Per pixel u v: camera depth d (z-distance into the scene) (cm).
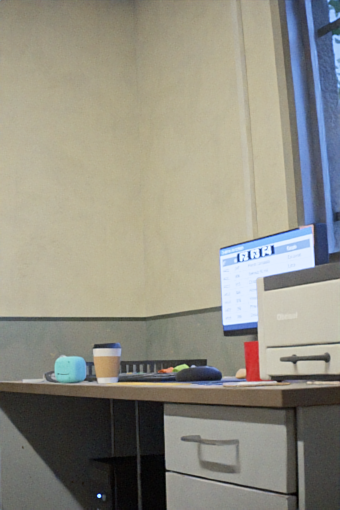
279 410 132.6
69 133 348.5
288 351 163.4
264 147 272.3
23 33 348.9
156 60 346.8
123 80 361.3
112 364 208.3
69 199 343.6
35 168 340.8
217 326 294.6
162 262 335.0
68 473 284.9
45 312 332.2
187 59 322.2
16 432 281.2
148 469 257.0
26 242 334.3
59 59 352.5
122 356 340.1
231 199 289.8
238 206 285.5
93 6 362.5
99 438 290.9
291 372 162.1
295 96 263.1
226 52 295.8
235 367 282.5
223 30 298.0
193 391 153.2
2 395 281.8
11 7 349.0
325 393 131.0
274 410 133.8
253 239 250.0
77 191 345.4
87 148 350.1
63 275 337.4
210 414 152.0
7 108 340.9
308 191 258.6
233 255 259.2
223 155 295.7
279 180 264.0
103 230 346.5
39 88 347.2
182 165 323.1
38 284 333.2
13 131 340.2
